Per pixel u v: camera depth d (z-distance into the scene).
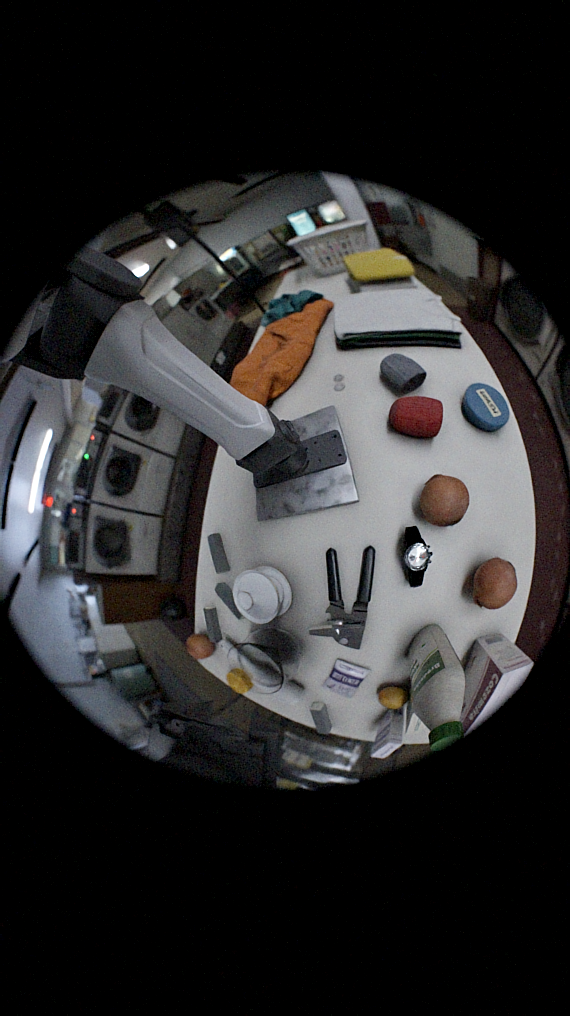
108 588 1.091
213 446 2.005
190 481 1.982
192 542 1.772
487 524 0.176
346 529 0.296
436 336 0.252
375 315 0.328
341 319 0.373
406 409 0.243
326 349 0.431
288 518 0.354
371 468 0.302
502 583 0.102
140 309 0.069
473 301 0.638
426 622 0.183
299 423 0.388
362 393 0.346
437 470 0.242
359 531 0.284
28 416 0.961
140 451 1.544
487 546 0.168
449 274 0.801
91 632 1.950
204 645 0.313
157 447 1.711
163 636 1.716
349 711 0.163
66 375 0.061
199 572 0.436
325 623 0.261
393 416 0.262
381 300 0.330
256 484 0.386
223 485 0.469
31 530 1.885
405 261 0.244
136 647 2.118
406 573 0.228
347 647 0.228
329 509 0.320
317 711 0.172
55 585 2.555
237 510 0.423
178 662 1.465
